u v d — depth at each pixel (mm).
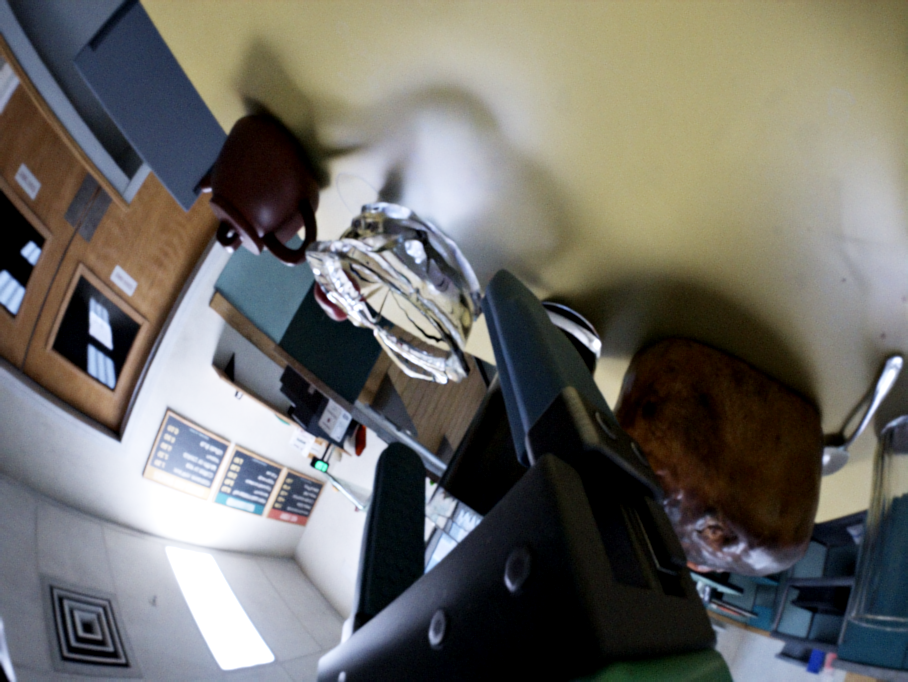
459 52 121
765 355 135
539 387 52
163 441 1926
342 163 237
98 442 1415
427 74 138
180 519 2150
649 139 105
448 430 2533
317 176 273
